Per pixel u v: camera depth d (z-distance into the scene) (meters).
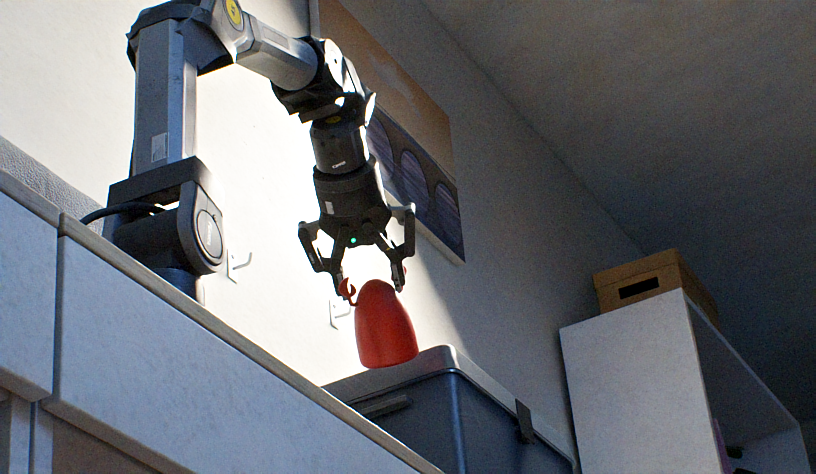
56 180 1.756
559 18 3.493
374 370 1.959
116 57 2.176
